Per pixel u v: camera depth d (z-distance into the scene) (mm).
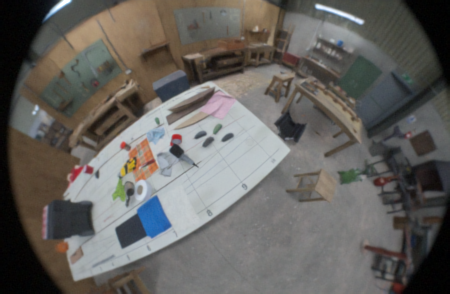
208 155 713
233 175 650
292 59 2845
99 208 417
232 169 668
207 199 574
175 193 577
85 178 511
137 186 528
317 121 1969
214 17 1427
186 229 476
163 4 703
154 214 484
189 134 795
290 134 1605
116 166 630
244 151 730
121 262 251
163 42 1314
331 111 1054
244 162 692
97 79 875
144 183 538
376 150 1334
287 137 1572
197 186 610
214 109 898
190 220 503
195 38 1696
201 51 1862
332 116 1097
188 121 836
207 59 1788
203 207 549
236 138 780
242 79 2661
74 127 861
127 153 699
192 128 823
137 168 637
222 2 1148
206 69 2533
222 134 796
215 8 1229
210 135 791
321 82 2635
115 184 552
